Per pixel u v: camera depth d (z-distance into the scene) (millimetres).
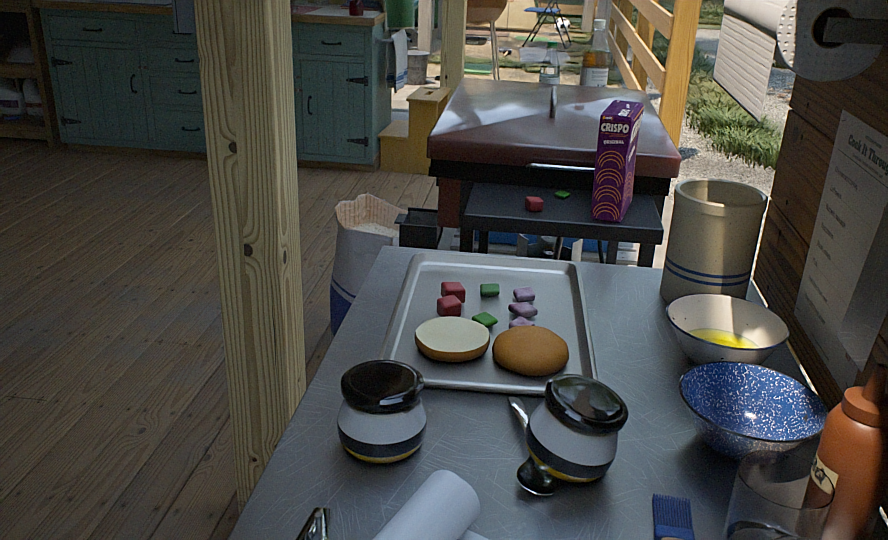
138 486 2094
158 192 4272
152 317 2958
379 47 4555
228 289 1655
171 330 2873
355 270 2357
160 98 4636
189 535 1938
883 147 831
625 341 1066
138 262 3409
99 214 3920
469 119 1904
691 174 4974
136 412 2399
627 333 1087
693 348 977
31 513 1988
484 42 6988
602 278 1254
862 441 654
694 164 5182
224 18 1429
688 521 732
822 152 1009
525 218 1568
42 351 2704
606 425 749
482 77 7795
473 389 933
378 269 1252
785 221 1132
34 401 2433
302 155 4671
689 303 1065
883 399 659
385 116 4910
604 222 1563
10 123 4962
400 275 1234
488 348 1031
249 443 1812
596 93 2277
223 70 1468
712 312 1071
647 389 958
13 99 5127
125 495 2060
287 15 1527
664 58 8781
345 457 815
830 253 952
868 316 760
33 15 4648
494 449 837
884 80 844
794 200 1100
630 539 722
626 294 1203
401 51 4618
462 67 5010
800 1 798
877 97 858
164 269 3353
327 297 3168
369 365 829
